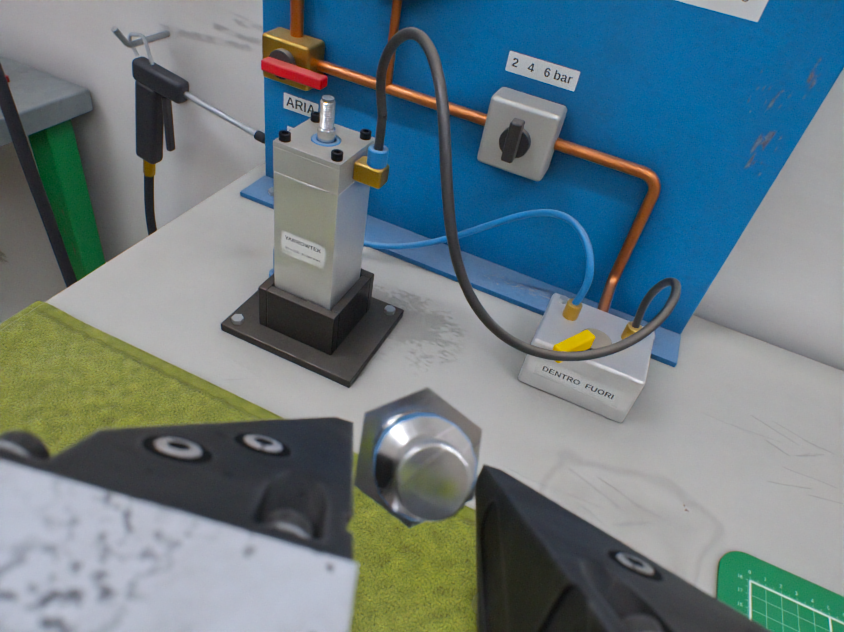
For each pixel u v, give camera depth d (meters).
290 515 0.063
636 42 0.447
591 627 0.066
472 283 0.580
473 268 0.598
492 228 0.588
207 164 0.776
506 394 0.485
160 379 0.436
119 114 0.788
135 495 0.057
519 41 0.480
